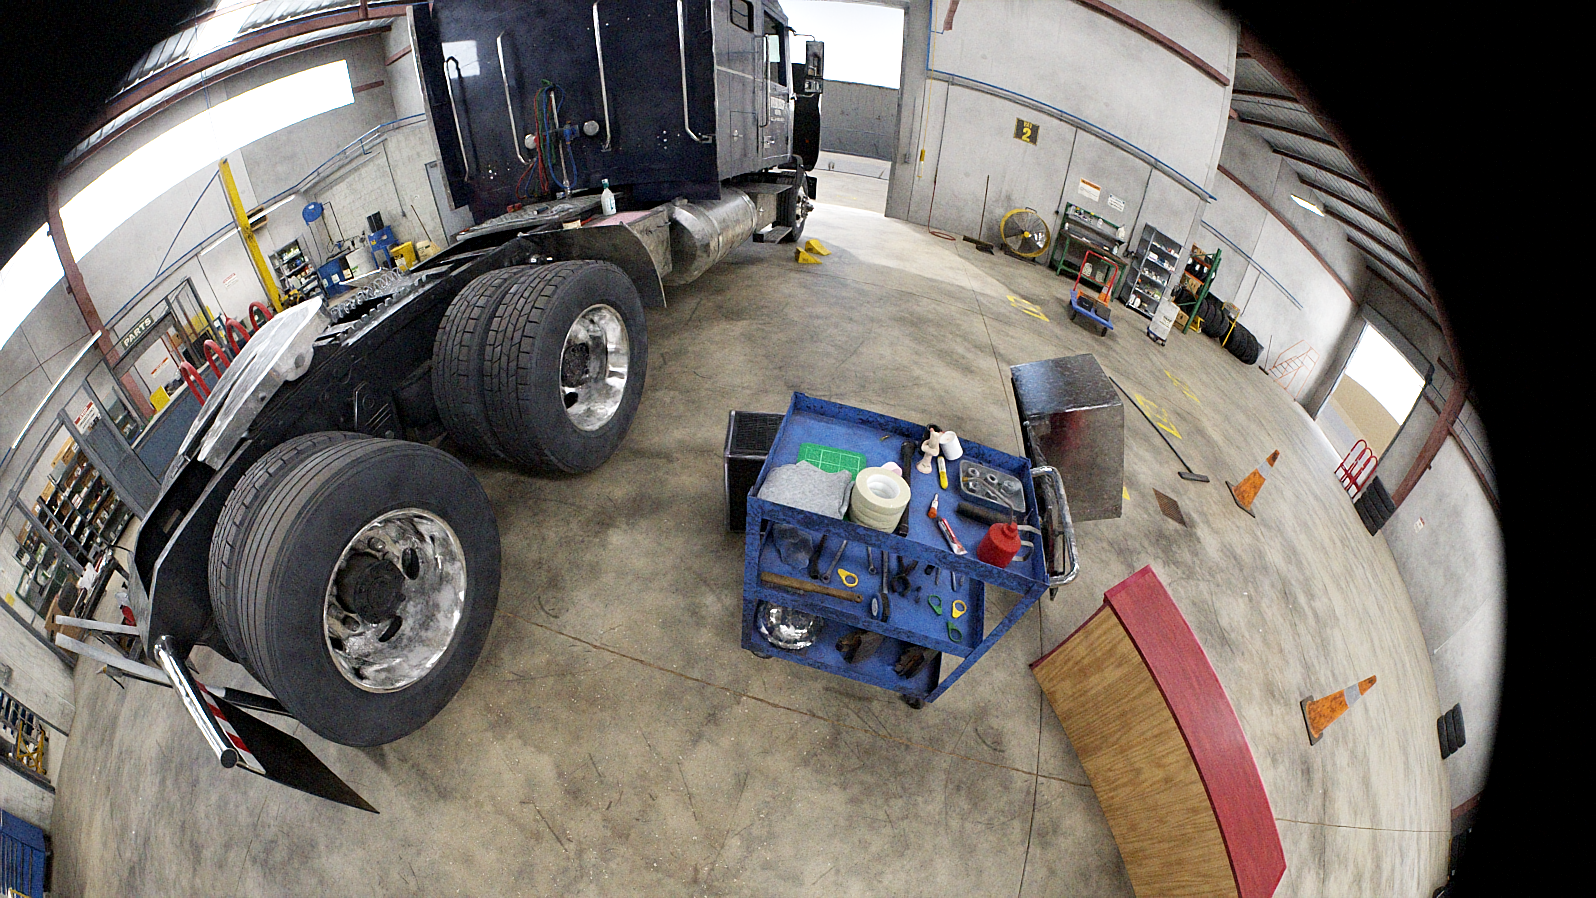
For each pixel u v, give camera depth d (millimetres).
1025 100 3078
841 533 985
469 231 2123
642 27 1211
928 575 1354
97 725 1369
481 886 1301
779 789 1490
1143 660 1076
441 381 1552
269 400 1020
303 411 1163
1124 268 4396
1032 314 3843
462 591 1482
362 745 1109
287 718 1605
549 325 1411
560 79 1585
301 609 826
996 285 4309
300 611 824
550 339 1443
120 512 2912
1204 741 887
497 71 1472
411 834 1381
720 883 1329
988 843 1325
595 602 1904
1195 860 819
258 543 759
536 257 1990
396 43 2964
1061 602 1832
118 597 1580
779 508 991
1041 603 1833
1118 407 1357
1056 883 1200
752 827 1425
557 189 2429
